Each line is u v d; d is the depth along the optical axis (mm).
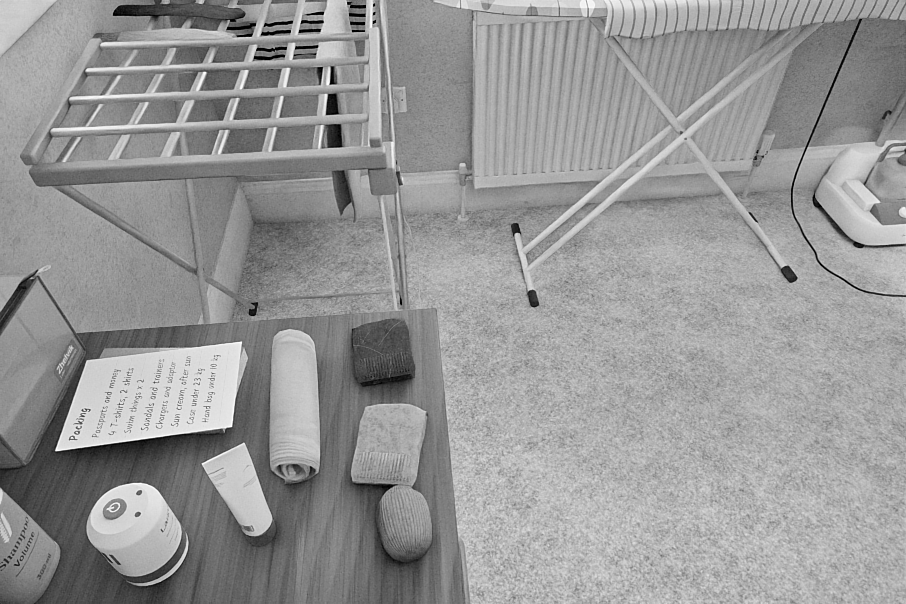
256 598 680
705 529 1477
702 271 2112
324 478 780
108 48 1092
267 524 704
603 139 2128
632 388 1771
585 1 1417
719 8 1418
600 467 1596
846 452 1617
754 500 1527
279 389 804
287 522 740
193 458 804
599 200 2395
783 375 1795
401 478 752
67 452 815
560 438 1658
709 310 1982
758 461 1601
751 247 2195
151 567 648
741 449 1627
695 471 1584
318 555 712
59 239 1108
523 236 2264
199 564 708
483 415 1714
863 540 1455
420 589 683
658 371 1812
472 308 2008
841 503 1519
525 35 1867
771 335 1903
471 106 2105
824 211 2331
